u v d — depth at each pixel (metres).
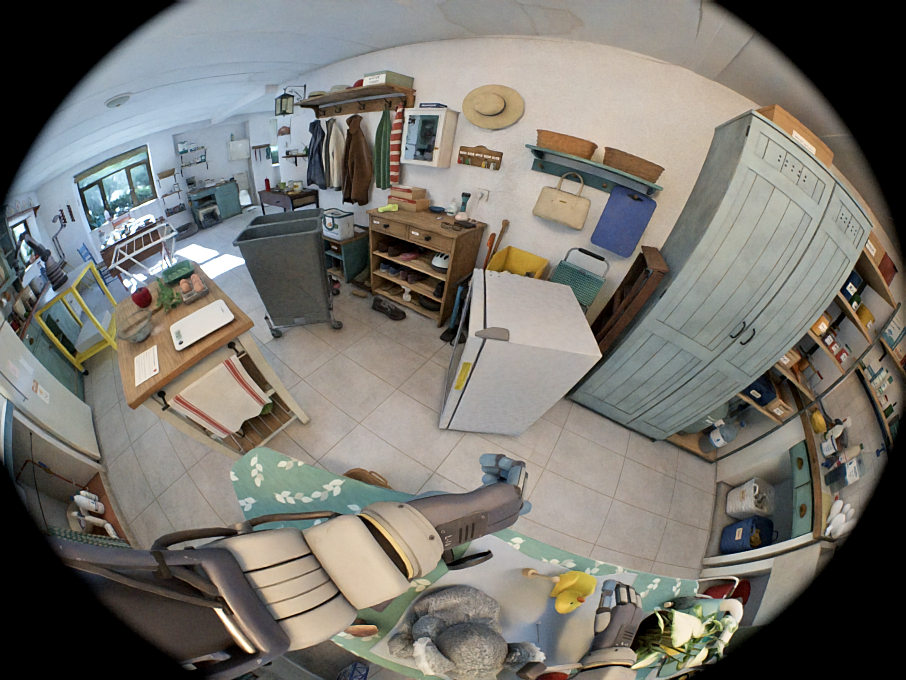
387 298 2.220
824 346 0.410
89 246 1.520
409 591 0.247
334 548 0.095
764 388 0.777
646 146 0.829
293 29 0.450
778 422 0.728
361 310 2.059
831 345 0.399
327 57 1.012
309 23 0.429
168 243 2.859
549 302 0.981
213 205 3.271
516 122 1.098
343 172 1.746
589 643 0.130
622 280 1.390
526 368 0.867
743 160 0.362
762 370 0.689
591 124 0.904
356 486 0.384
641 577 0.237
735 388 0.832
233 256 2.570
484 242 1.769
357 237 2.078
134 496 0.573
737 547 0.481
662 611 0.118
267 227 1.291
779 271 0.478
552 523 0.992
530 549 0.318
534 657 0.080
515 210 1.495
